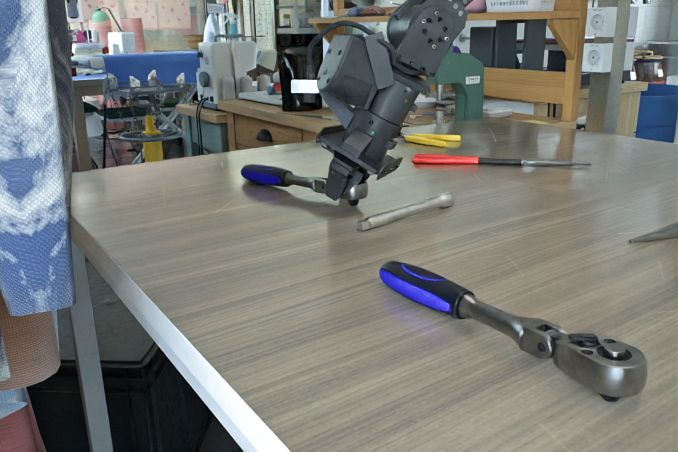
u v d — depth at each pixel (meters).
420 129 1.351
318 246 0.652
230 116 2.407
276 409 0.377
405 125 1.738
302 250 0.641
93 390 1.067
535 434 0.350
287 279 0.569
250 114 2.205
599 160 1.025
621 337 0.455
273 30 5.029
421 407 0.377
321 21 2.492
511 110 1.869
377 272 0.582
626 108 2.201
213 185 0.909
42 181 0.302
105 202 0.830
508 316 0.437
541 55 2.047
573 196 0.820
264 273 0.584
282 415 0.371
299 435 0.353
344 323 0.484
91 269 1.770
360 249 0.641
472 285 0.549
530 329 0.413
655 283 0.547
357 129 0.741
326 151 1.136
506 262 0.600
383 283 0.557
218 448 1.663
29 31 0.285
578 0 1.685
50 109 0.295
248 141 2.325
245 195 0.852
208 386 0.441
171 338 0.499
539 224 0.710
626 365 0.359
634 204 0.780
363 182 0.780
